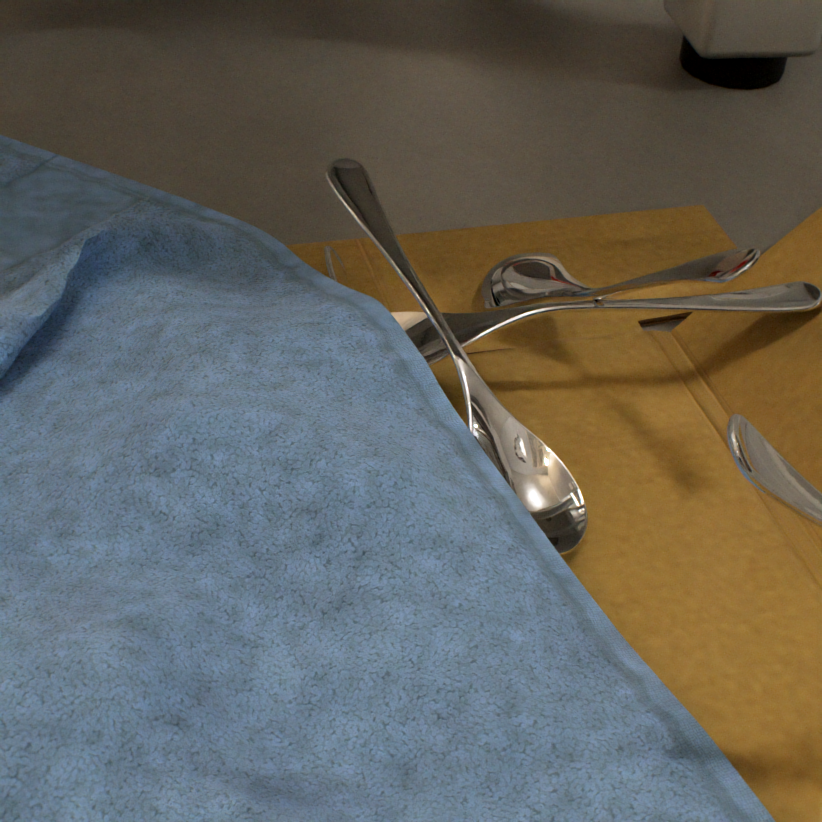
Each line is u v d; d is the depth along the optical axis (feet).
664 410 1.405
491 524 1.189
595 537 1.267
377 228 1.404
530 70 1.987
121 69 1.917
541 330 1.500
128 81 1.892
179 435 1.204
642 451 1.357
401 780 1.038
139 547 1.178
